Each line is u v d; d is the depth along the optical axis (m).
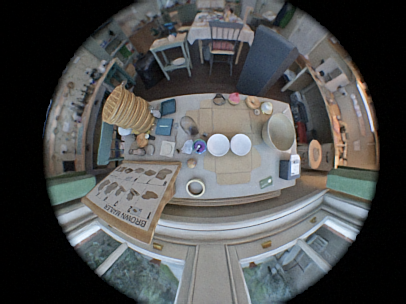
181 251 0.222
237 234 0.289
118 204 0.162
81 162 0.369
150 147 0.419
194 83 1.221
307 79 0.771
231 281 0.091
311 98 0.927
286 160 0.381
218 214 0.417
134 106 0.263
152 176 0.310
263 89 0.892
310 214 0.268
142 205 0.186
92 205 0.113
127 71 0.950
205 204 0.471
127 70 0.938
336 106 0.370
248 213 0.395
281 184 0.413
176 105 0.428
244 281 0.090
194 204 0.468
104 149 0.300
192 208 0.477
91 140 0.517
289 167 0.342
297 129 1.067
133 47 0.749
